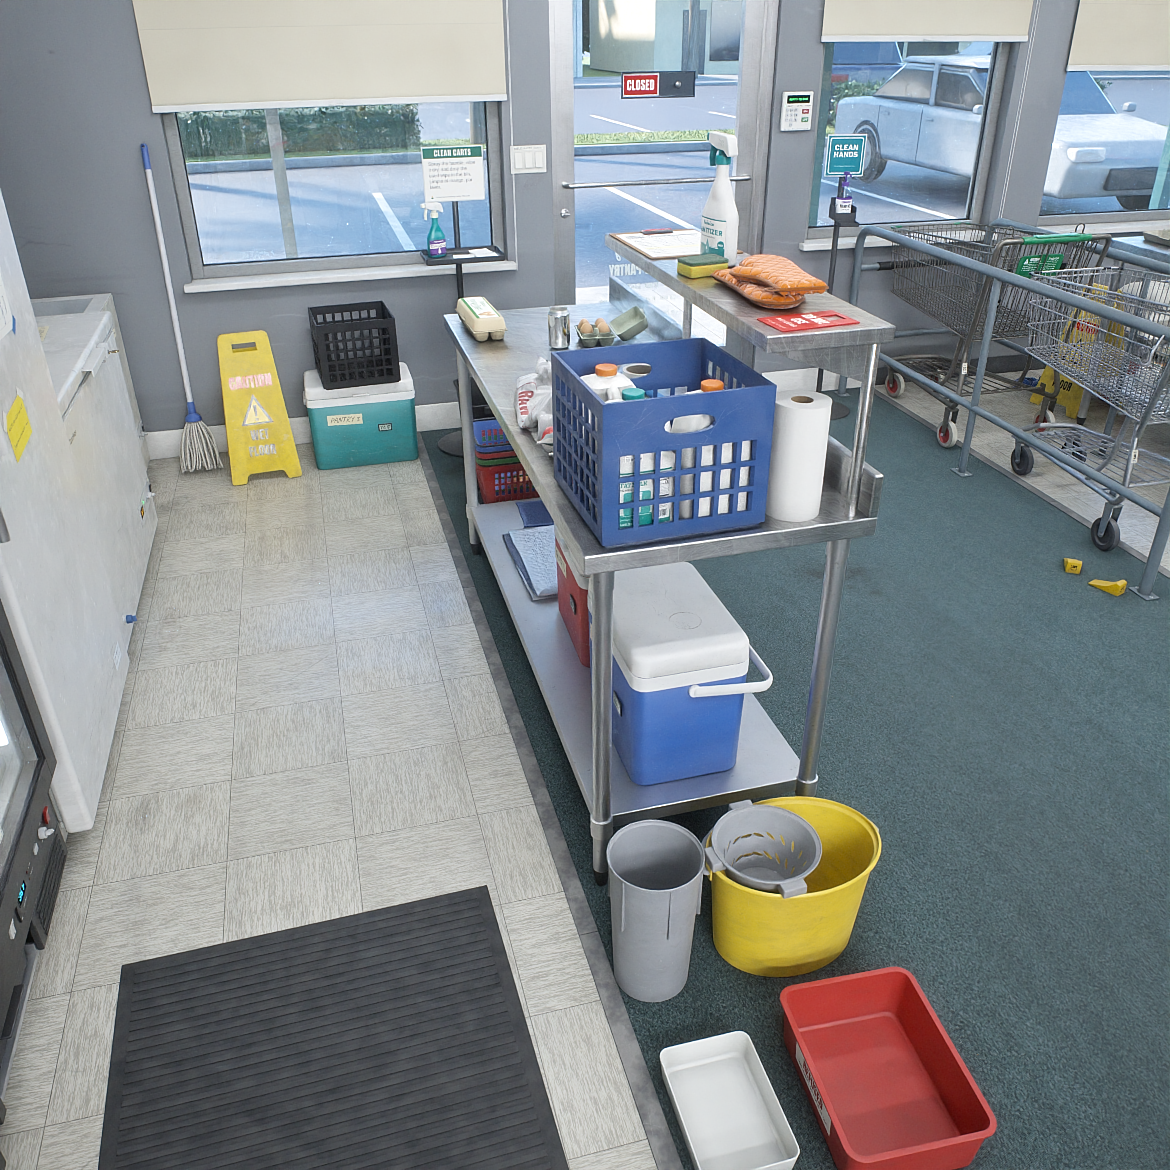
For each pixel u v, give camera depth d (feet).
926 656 10.189
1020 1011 6.519
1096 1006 6.540
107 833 8.047
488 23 13.353
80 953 6.995
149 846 7.918
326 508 13.424
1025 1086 6.052
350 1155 5.708
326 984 6.746
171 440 14.938
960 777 8.558
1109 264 17.814
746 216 15.975
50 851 6.983
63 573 7.795
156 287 13.904
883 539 12.483
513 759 8.830
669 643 7.096
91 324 10.993
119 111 12.773
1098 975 6.755
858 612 10.957
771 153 15.267
